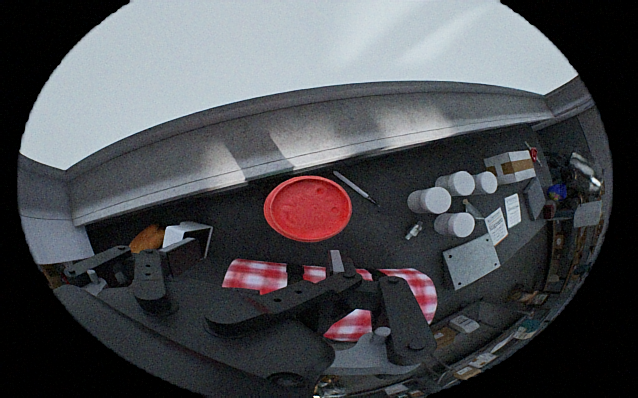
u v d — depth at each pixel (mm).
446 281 497
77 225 280
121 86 173
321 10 156
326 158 376
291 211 175
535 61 238
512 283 1506
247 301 52
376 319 70
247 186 449
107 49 89
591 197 949
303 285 70
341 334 271
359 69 323
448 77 396
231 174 351
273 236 492
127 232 439
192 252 123
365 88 375
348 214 176
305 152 373
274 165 362
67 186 288
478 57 287
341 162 461
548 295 1173
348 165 535
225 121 366
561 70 205
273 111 381
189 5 91
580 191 690
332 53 260
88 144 249
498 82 435
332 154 378
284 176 447
